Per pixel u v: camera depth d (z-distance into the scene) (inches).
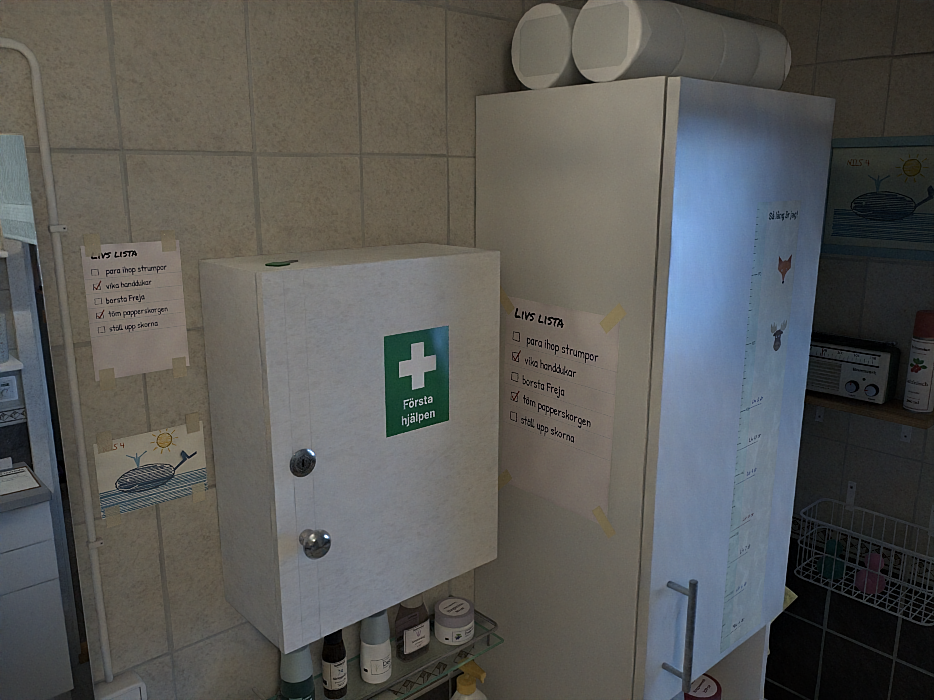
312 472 33.92
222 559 38.44
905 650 65.86
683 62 39.57
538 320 43.47
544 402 44.10
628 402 39.62
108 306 32.91
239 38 34.83
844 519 68.10
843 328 65.65
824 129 45.00
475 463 40.79
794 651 73.69
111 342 33.24
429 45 41.90
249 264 33.41
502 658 50.62
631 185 37.47
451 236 45.27
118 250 32.79
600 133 38.38
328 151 38.84
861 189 62.52
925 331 57.86
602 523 42.15
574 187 40.13
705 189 37.62
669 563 41.44
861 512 66.88
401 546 38.23
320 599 35.41
